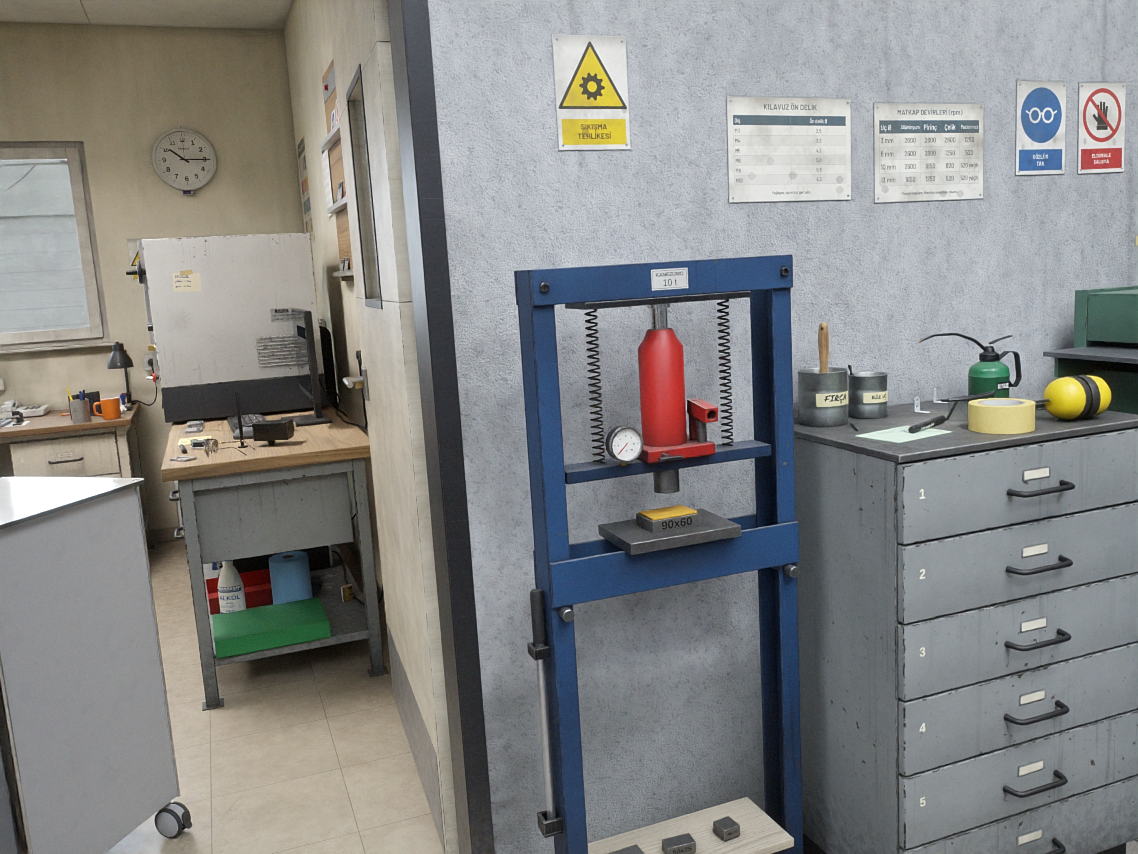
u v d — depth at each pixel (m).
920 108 2.108
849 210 2.079
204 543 3.001
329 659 3.365
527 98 1.795
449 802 2.111
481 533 1.872
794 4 1.969
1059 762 1.882
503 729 1.943
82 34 4.643
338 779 2.550
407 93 1.725
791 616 1.858
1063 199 2.290
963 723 1.778
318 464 3.054
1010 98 2.196
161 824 2.313
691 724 2.103
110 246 4.803
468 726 1.913
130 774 2.190
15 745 1.893
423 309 1.802
